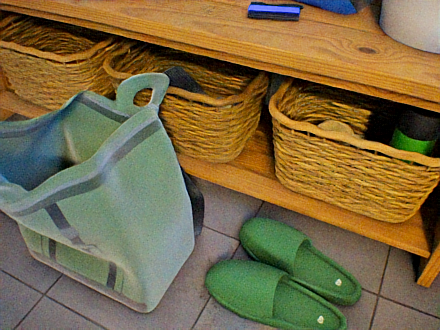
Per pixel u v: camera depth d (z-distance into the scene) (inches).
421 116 27.93
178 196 29.54
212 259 34.73
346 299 30.77
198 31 26.78
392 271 33.78
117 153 25.55
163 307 31.55
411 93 22.79
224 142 36.00
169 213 28.91
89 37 48.24
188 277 33.47
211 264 34.37
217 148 36.76
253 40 25.70
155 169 27.71
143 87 33.70
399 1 24.06
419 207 32.58
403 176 28.74
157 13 28.86
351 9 28.00
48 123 28.87
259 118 40.99
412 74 22.57
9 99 46.41
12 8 35.32
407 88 22.72
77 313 31.25
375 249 35.43
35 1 31.83
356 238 36.31
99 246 26.07
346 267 34.11
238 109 33.63
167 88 31.99
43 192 22.53
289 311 30.28
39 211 23.28
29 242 32.84
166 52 43.81
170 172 28.50
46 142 31.93
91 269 31.23
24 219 23.39
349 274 32.20
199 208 38.21
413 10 23.51
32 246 33.00
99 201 23.74
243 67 41.17
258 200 39.71
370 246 35.66
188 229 32.56
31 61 39.90
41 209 23.25
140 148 27.13
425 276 31.86
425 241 31.48
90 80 40.54
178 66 44.34
